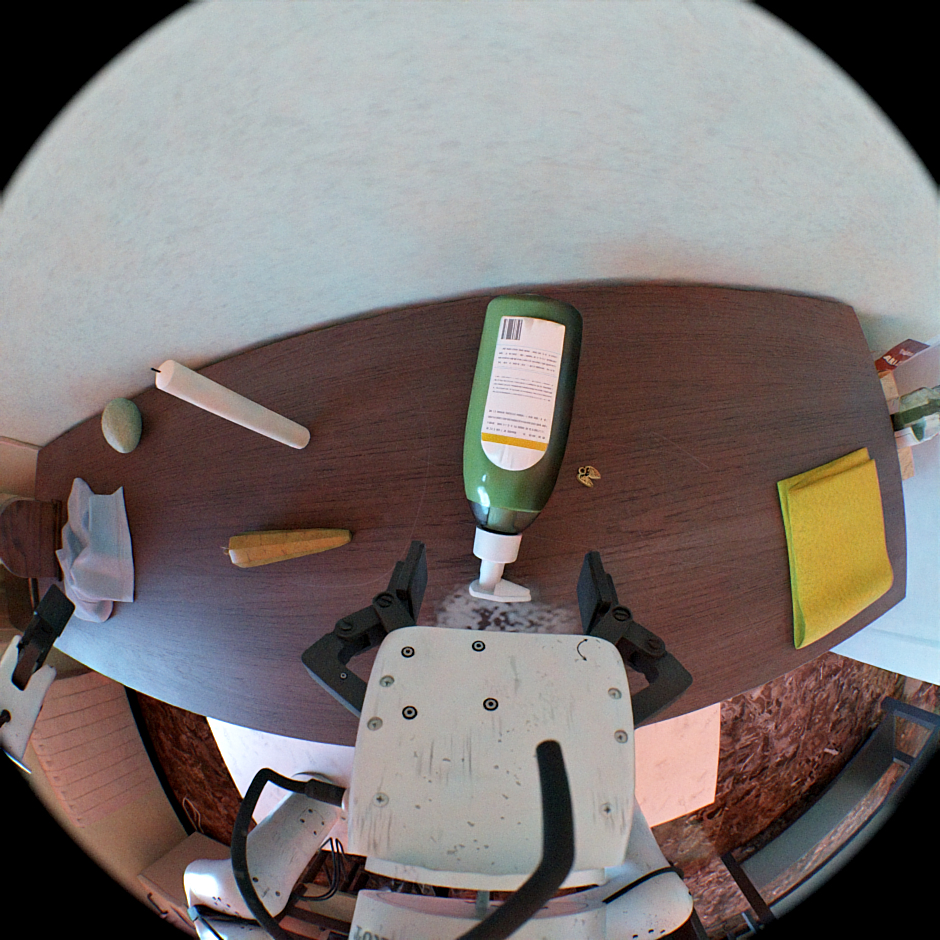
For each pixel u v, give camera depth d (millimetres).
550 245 275
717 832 786
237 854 50
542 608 278
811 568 244
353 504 305
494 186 207
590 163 184
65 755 461
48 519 324
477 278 316
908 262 166
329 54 89
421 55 101
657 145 160
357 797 77
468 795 78
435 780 82
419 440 308
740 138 132
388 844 63
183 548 317
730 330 297
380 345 326
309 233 224
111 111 53
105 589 297
